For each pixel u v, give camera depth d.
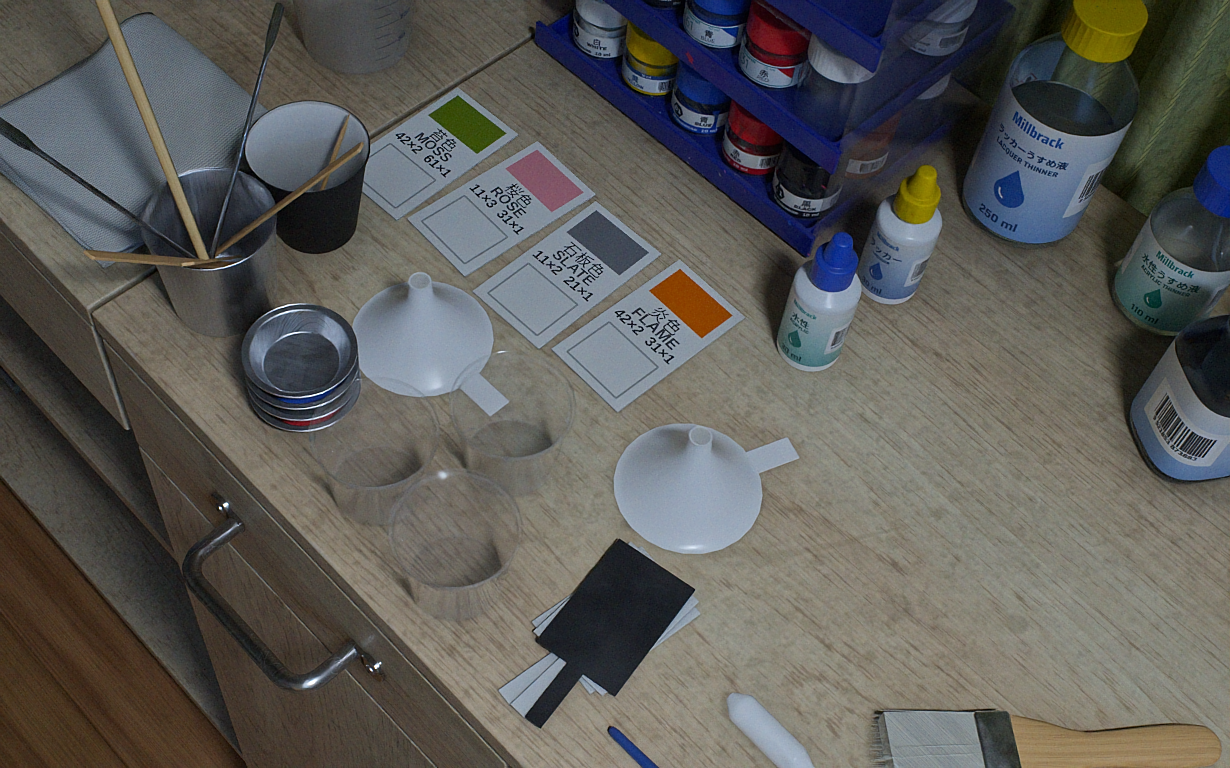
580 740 0.604
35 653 1.419
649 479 0.656
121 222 0.725
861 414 0.703
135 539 1.421
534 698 0.609
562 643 0.622
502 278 0.730
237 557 0.770
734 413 0.698
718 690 0.620
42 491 1.442
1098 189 0.797
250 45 0.807
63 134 0.754
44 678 1.406
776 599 0.646
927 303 0.744
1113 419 0.713
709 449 0.639
